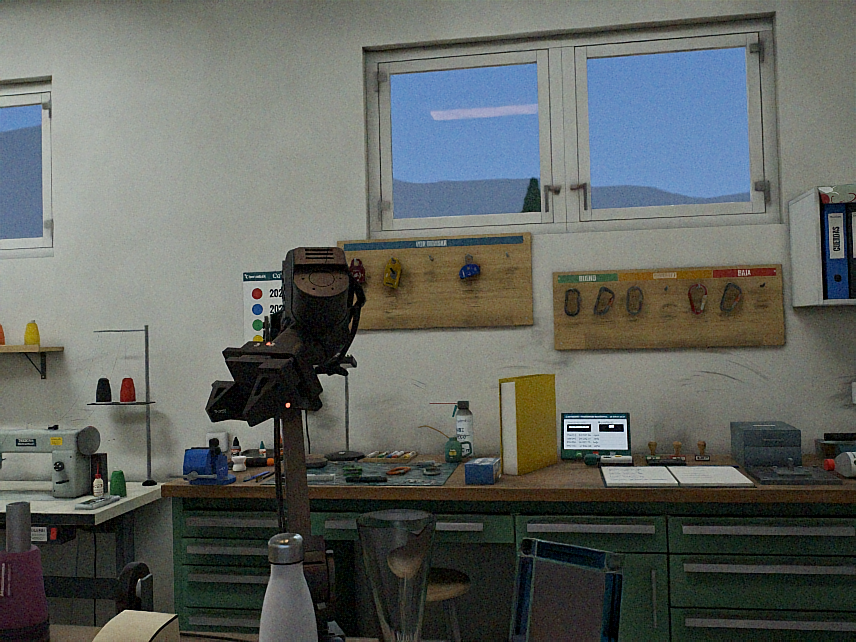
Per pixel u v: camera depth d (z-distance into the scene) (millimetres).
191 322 3314
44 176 3509
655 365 2997
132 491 3126
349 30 3219
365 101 3247
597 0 3054
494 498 2423
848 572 2230
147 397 3259
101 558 3367
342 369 791
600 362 3031
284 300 886
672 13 3007
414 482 2528
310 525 1177
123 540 3060
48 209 3503
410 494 2466
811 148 2915
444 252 3124
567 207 3121
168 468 3321
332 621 1146
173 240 3334
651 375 2999
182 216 3328
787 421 2915
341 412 3199
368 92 3264
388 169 3246
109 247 3383
